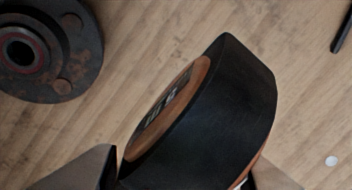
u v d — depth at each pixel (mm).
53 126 533
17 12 408
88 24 436
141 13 463
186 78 175
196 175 164
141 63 495
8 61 425
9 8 414
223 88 162
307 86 525
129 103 522
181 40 482
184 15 467
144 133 173
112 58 489
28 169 567
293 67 510
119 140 551
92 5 455
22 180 576
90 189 150
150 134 162
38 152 553
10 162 559
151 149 161
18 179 575
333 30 487
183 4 460
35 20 411
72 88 472
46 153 555
